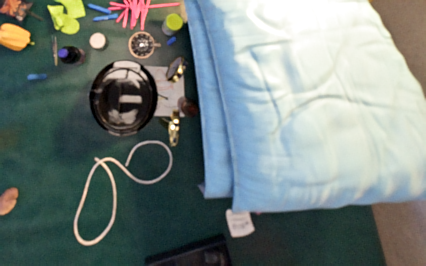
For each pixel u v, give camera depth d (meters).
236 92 0.379
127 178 0.584
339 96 0.334
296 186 0.309
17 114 0.637
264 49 0.369
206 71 0.487
